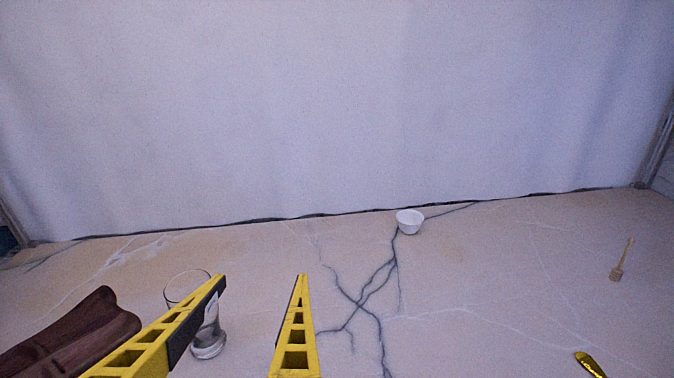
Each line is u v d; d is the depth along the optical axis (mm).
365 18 780
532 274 751
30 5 727
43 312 762
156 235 999
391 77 840
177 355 119
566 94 897
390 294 731
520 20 794
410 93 865
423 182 999
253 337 662
